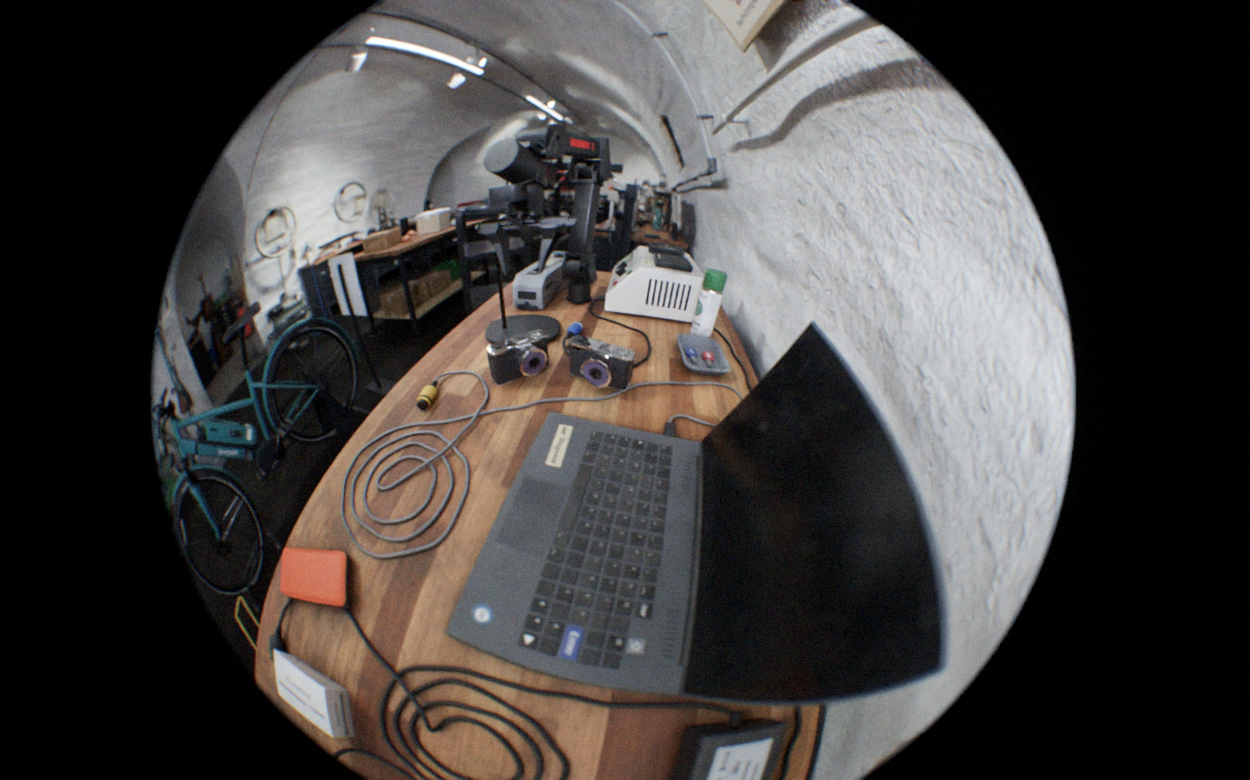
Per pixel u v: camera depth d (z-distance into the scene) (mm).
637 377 521
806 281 429
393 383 1633
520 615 201
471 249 2020
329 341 2027
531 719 124
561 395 465
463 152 4189
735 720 112
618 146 5890
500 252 407
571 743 108
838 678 60
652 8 256
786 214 459
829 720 98
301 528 196
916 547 71
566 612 209
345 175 1836
